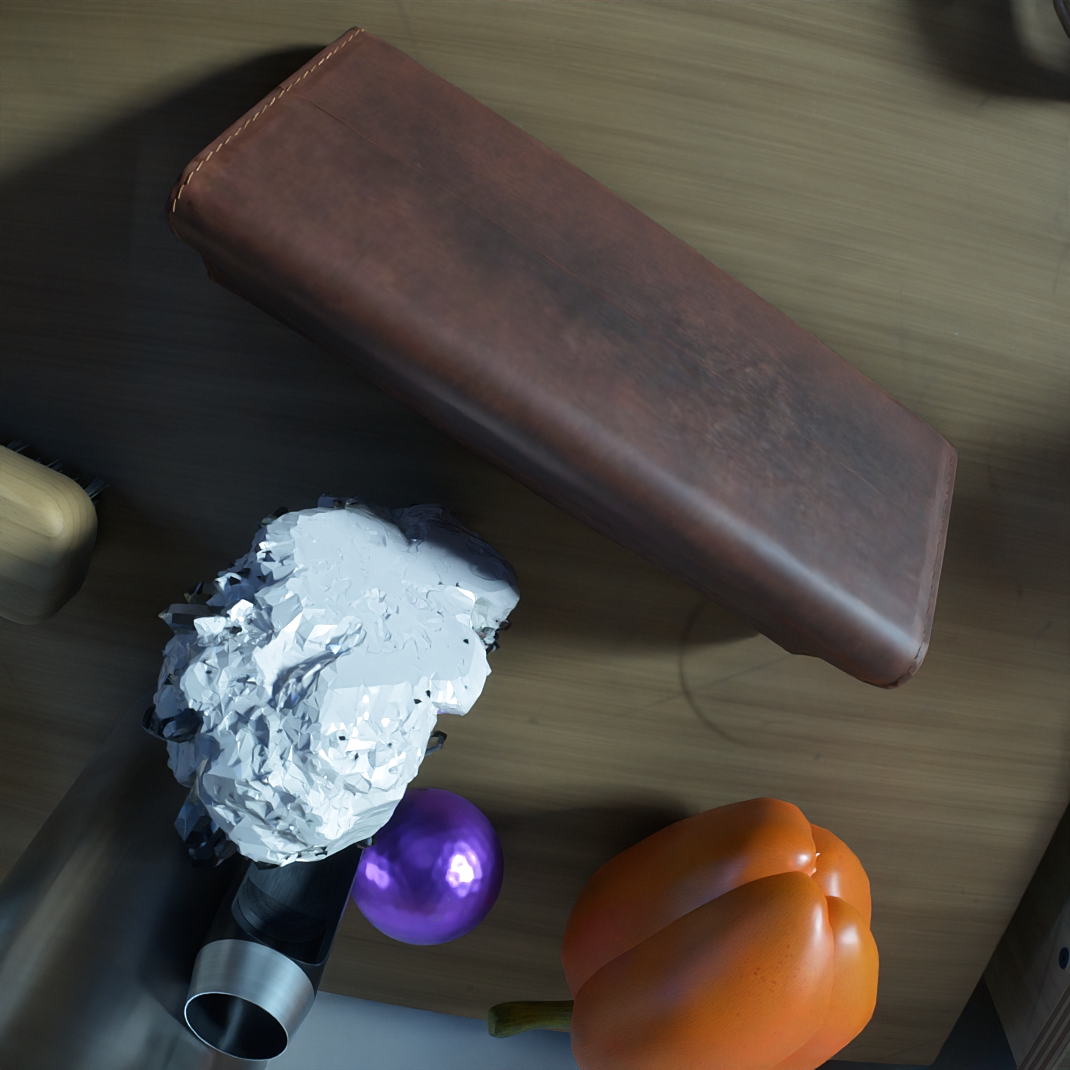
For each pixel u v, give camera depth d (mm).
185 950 186
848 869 248
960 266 225
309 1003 180
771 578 189
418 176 183
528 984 315
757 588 190
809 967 224
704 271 212
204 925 195
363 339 172
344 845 190
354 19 202
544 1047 370
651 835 277
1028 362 234
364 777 171
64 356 232
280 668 174
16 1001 157
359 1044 353
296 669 174
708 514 184
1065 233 221
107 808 210
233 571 191
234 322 230
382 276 169
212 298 227
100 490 241
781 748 277
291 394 237
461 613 201
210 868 207
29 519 213
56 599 223
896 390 237
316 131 176
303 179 169
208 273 211
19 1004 156
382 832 253
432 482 246
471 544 218
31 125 209
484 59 207
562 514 250
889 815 287
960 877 297
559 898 299
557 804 285
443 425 203
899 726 275
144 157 213
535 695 270
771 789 283
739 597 198
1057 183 216
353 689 173
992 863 295
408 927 249
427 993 317
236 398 237
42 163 213
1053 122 210
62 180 215
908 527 210
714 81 209
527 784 282
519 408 176
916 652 197
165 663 182
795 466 200
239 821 170
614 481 181
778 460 198
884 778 282
